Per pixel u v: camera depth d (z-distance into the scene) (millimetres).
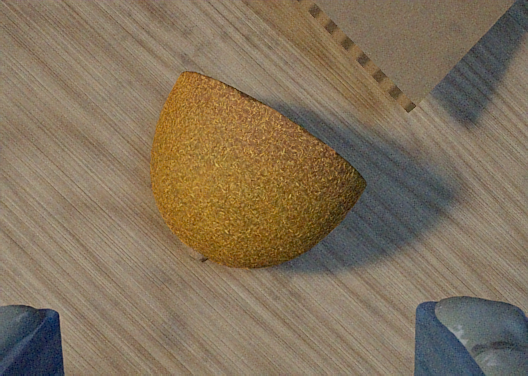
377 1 259
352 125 270
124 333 239
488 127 281
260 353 246
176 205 222
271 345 247
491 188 276
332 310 254
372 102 273
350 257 259
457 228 270
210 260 249
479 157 277
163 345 240
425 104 278
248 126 213
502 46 290
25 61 251
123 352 237
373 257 261
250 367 244
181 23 265
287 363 247
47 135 247
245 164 213
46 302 236
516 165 280
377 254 261
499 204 275
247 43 268
